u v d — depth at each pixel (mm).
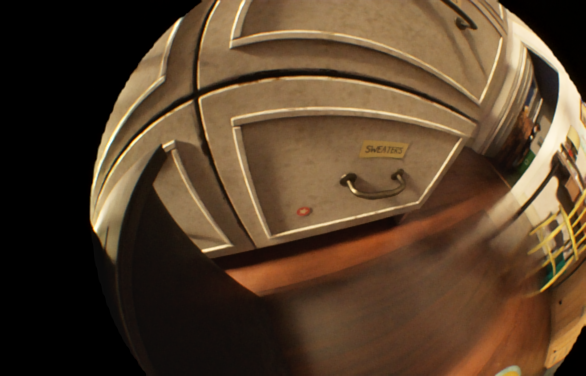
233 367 63
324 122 138
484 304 370
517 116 967
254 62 65
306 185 197
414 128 182
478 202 728
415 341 295
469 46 72
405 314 339
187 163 95
